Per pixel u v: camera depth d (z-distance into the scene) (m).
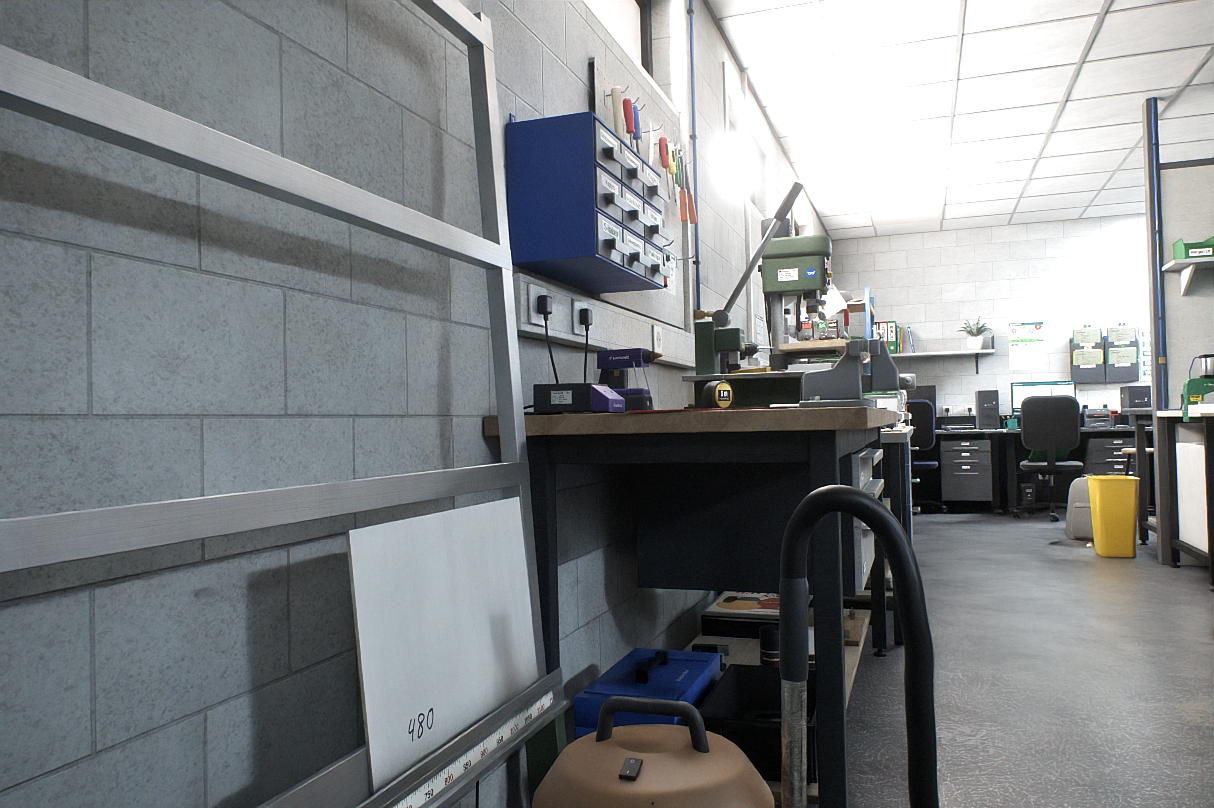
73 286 0.937
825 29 4.116
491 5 1.889
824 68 4.583
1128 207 7.865
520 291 1.864
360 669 1.070
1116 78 4.811
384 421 1.471
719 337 2.162
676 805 1.076
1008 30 4.180
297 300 1.274
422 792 1.114
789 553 1.133
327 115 1.351
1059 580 4.674
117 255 0.990
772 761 1.739
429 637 1.215
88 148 0.959
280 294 1.240
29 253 0.892
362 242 1.427
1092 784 2.105
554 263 1.935
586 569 2.322
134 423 1.005
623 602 2.596
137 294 1.014
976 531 6.709
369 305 1.440
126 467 0.993
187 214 1.086
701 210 3.675
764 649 2.176
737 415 1.622
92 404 0.955
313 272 1.309
